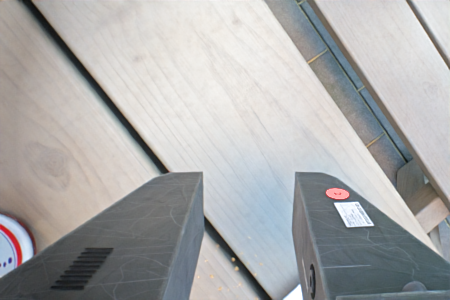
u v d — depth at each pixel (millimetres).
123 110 282
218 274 299
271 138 307
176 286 86
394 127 676
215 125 297
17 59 265
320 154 316
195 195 112
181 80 290
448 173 674
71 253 82
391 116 652
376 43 638
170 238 91
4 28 263
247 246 304
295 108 310
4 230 246
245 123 302
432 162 666
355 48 630
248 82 302
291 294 299
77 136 275
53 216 272
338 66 1080
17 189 267
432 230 735
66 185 274
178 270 88
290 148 310
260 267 307
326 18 620
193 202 108
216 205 298
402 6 647
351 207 114
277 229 309
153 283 76
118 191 282
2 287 71
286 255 312
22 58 266
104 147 279
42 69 269
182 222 98
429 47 660
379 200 329
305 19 1054
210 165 296
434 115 665
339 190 124
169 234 92
